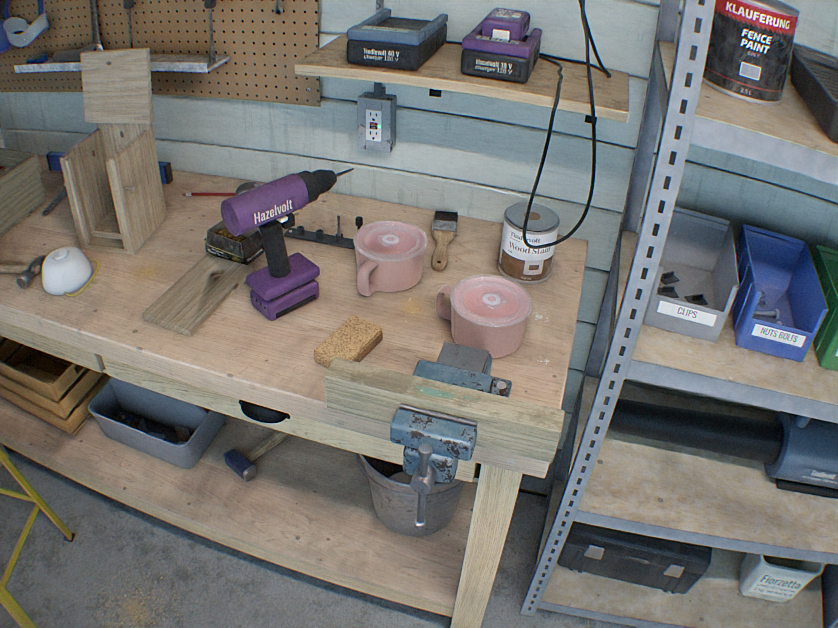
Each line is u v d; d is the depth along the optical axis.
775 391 0.988
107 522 1.809
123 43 1.411
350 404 0.904
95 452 1.715
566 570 1.650
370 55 1.065
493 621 1.634
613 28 1.116
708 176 1.228
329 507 1.631
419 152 1.409
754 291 1.000
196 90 1.441
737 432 1.298
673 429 1.337
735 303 1.124
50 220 1.439
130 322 1.153
